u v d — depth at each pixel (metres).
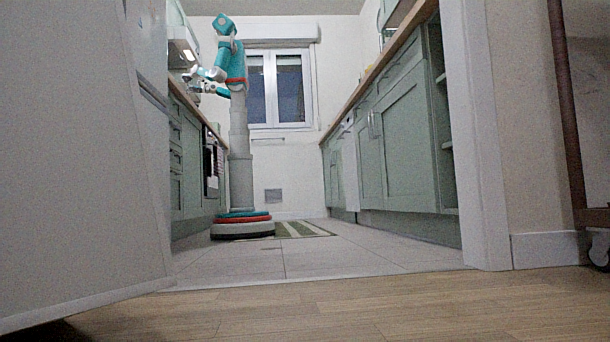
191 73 2.119
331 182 3.506
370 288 0.748
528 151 0.886
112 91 0.511
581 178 0.804
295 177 3.994
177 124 1.986
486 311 0.565
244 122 2.134
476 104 0.874
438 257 1.072
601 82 0.922
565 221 0.877
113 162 0.472
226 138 3.970
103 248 0.420
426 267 0.933
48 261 0.368
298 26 4.028
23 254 0.352
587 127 0.906
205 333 0.535
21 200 0.368
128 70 0.549
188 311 0.653
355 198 2.439
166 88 1.517
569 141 0.818
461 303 0.613
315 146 4.048
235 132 2.096
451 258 1.043
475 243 0.887
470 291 0.684
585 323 0.493
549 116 0.900
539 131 0.894
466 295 0.659
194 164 2.401
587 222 0.780
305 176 4.005
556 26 0.842
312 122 4.148
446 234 1.301
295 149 4.025
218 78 1.976
